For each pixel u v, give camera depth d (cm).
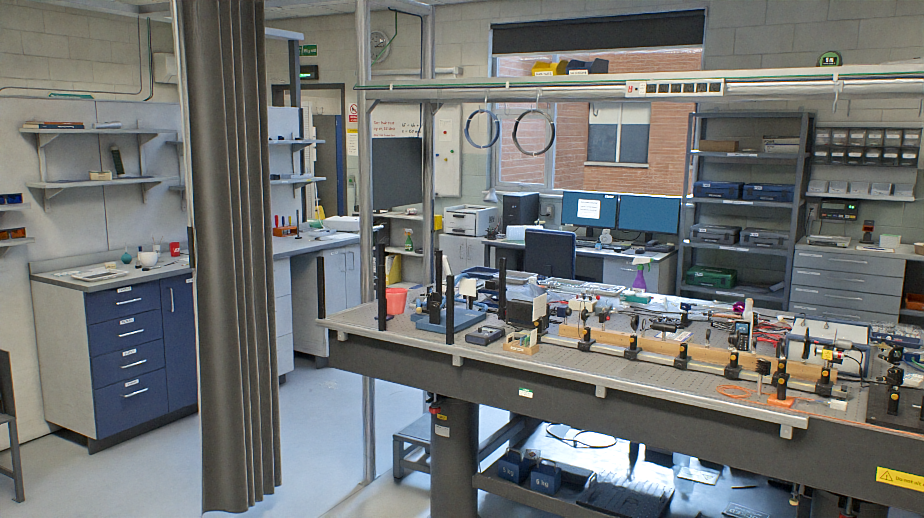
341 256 486.2
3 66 609.3
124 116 399.9
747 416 203.2
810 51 508.3
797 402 207.1
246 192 273.3
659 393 216.2
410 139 340.5
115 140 396.8
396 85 291.1
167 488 329.1
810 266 484.7
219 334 276.4
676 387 216.9
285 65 770.7
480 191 667.9
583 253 542.4
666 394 215.0
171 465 350.9
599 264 613.1
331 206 933.1
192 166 267.0
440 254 300.1
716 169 553.9
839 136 497.6
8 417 310.0
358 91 302.5
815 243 485.3
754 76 220.6
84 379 353.1
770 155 490.7
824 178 514.7
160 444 373.5
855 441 192.6
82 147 381.4
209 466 287.7
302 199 530.0
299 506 314.5
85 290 340.1
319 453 364.8
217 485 289.3
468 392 257.2
